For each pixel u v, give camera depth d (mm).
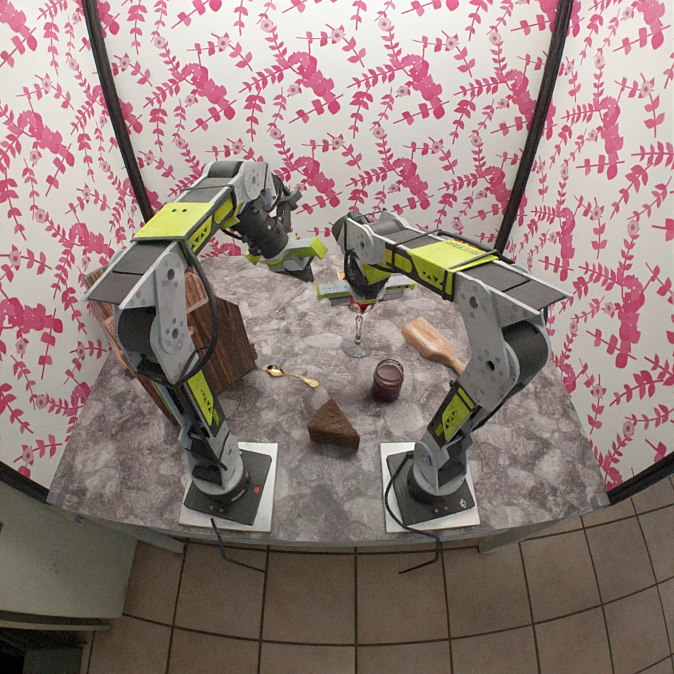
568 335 749
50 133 523
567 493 575
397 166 906
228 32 615
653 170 433
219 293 997
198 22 586
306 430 691
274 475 612
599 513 1145
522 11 551
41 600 534
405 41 644
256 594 1003
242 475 539
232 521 547
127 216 882
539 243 862
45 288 582
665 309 448
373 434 685
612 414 582
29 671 506
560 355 783
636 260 511
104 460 618
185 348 356
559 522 659
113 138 753
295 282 1030
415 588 1021
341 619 952
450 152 866
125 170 838
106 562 830
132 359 336
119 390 746
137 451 640
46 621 603
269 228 501
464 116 783
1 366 465
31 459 520
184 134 808
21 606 467
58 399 621
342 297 627
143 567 1027
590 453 631
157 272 280
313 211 1019
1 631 583
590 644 792
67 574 651
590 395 659
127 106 723
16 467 477
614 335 585
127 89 687
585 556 1031
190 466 501
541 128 760
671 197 405
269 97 751
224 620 930
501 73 682
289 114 789
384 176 931
